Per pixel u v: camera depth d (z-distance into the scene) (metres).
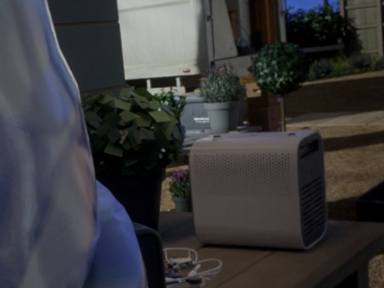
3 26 0.077
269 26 10.813
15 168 0.074
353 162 6.509
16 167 0.075
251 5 10.856
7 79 0.077
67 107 0.087
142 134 1.065
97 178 1.112
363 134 8.052
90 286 0.094
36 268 0.077
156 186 1.130
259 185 1.012
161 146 1.084
